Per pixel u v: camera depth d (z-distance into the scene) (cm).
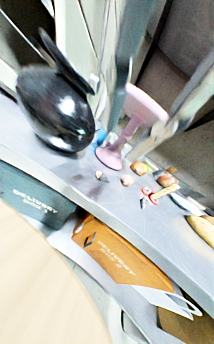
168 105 49.8
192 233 28.9
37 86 12.4
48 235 48.7
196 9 33.1
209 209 67.8
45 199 35.7
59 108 12.9
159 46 43.8
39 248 7.4
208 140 52.9
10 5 32.5
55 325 6.3
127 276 43.5
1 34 32.5
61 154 20.5
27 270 6.7
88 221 38.5
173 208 36.4
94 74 36.1
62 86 13.2
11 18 33.0
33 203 39.9
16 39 34.5
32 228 7.9
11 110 22.7
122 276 45.6
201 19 33.6
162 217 25.7
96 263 52.0
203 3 32.0
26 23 35.1
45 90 12.5
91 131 17.7
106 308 66.1
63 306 6.7
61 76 13.7
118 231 17.6
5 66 21.8
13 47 34.4
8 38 33.4
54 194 32.3
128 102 20.7
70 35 24.6
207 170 59.8
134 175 40.4
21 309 6.1
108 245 38.9
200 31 34.9
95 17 28.5
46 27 38.7
